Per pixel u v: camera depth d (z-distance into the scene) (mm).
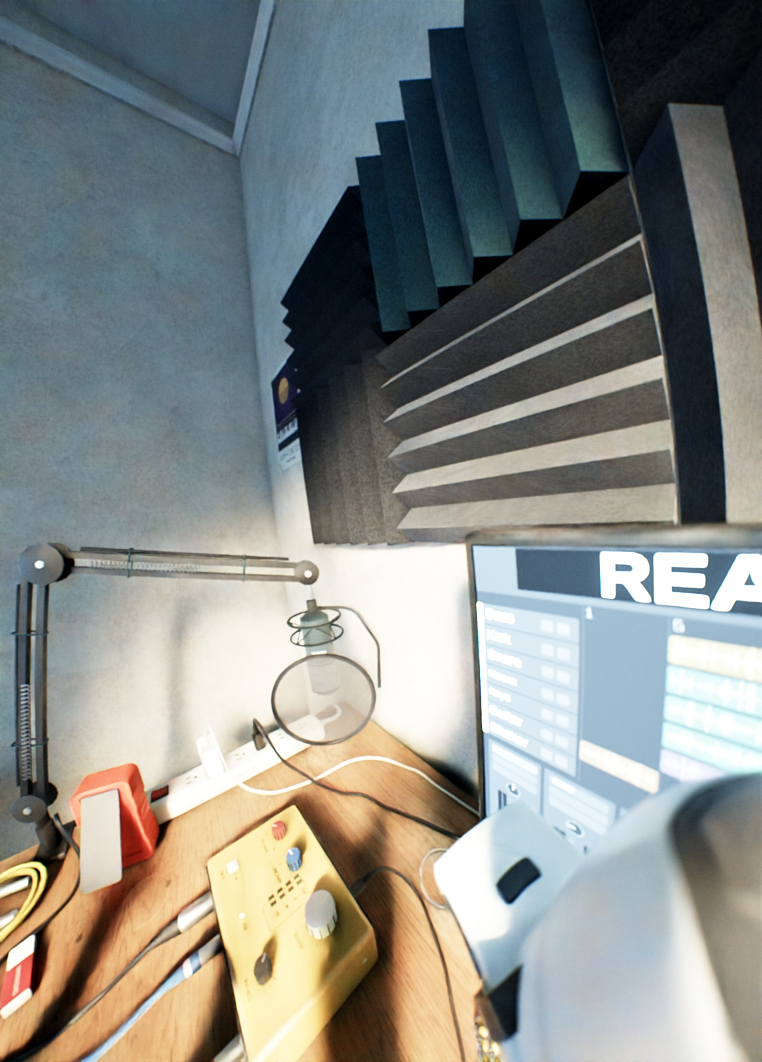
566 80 171
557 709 158
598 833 142
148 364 739
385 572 533
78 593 645
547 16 167
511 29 203
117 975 218
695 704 106
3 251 542
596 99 172
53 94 571
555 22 167
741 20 109
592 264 194
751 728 92
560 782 159
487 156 249
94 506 670
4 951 239
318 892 253
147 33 612
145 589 736
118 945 250
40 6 529
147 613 737
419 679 498
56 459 621
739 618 93
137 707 707
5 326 554
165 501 772
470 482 315
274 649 948
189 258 791
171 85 725
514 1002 73
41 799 338
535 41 186
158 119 715
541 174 214
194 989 218
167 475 775
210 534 844
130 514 719
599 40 175
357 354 456
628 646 126
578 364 223
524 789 180
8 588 563
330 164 477
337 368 501
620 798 132
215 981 224
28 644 346
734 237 141
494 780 201
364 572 587
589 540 137
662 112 146
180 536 794
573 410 223
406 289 336
